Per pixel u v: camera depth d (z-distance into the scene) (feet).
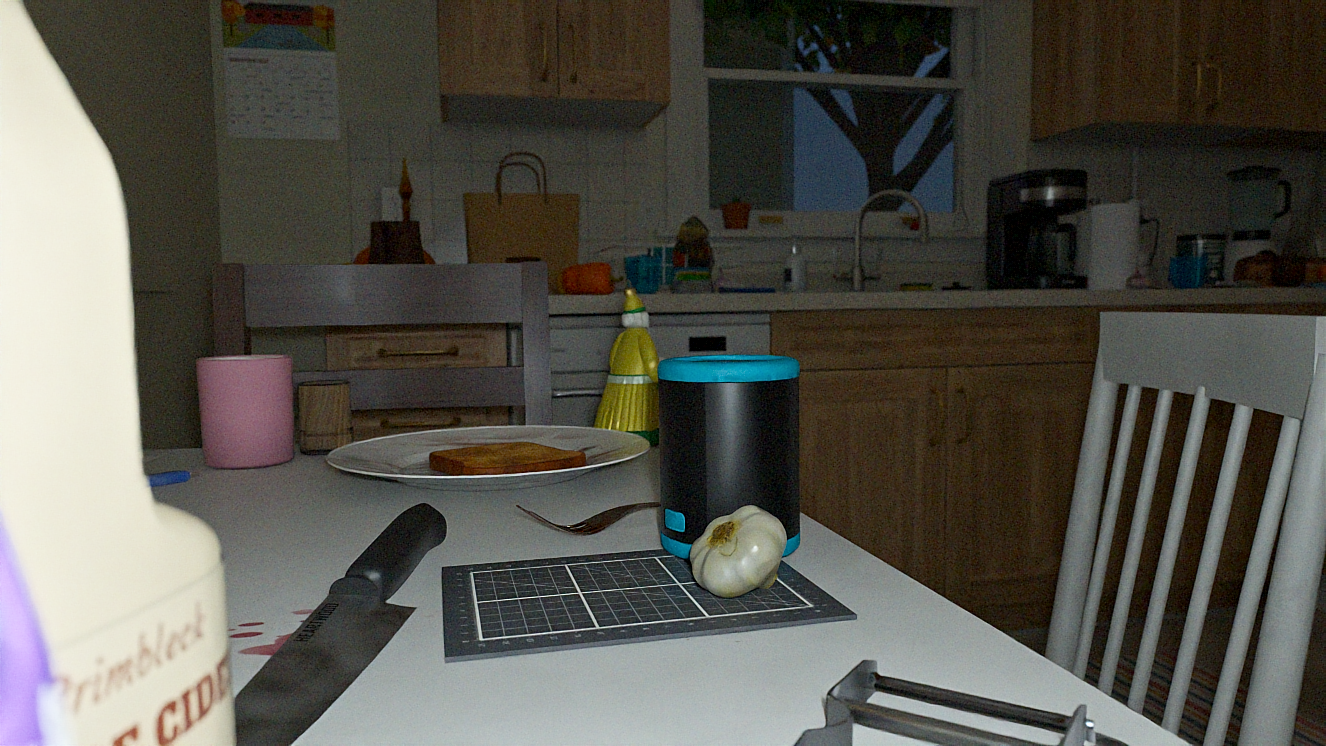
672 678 1.141
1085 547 3.355
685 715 1.037
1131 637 7.843
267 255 7.969
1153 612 2.790
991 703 1.005
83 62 5.005
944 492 7.442
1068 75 8.899
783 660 1.193
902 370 7.272
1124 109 8.560
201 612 0.569
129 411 0.505
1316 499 2.116
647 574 1.549
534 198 7.740
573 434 2.888
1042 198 8.427
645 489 2.310
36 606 0.444
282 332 8.047
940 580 7.499
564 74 7.301
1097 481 3.336
